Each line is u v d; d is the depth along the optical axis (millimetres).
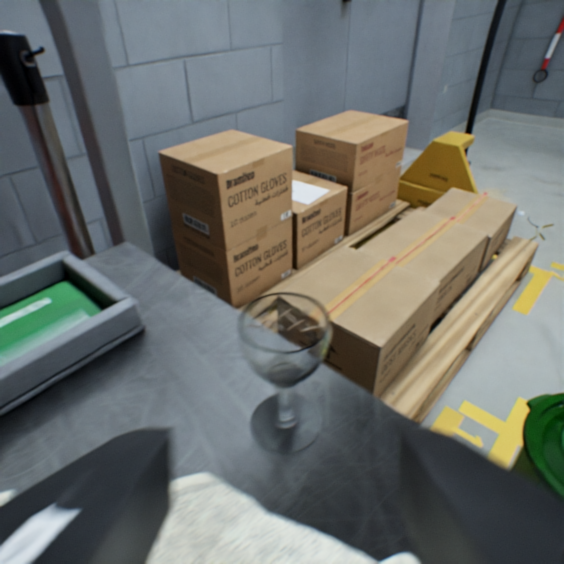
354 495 222
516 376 1305
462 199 1696
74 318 316
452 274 1252
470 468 102
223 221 1164
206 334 327
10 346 290
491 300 1392
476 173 2699
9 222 1129
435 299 1139
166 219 1523
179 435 253
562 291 1658
